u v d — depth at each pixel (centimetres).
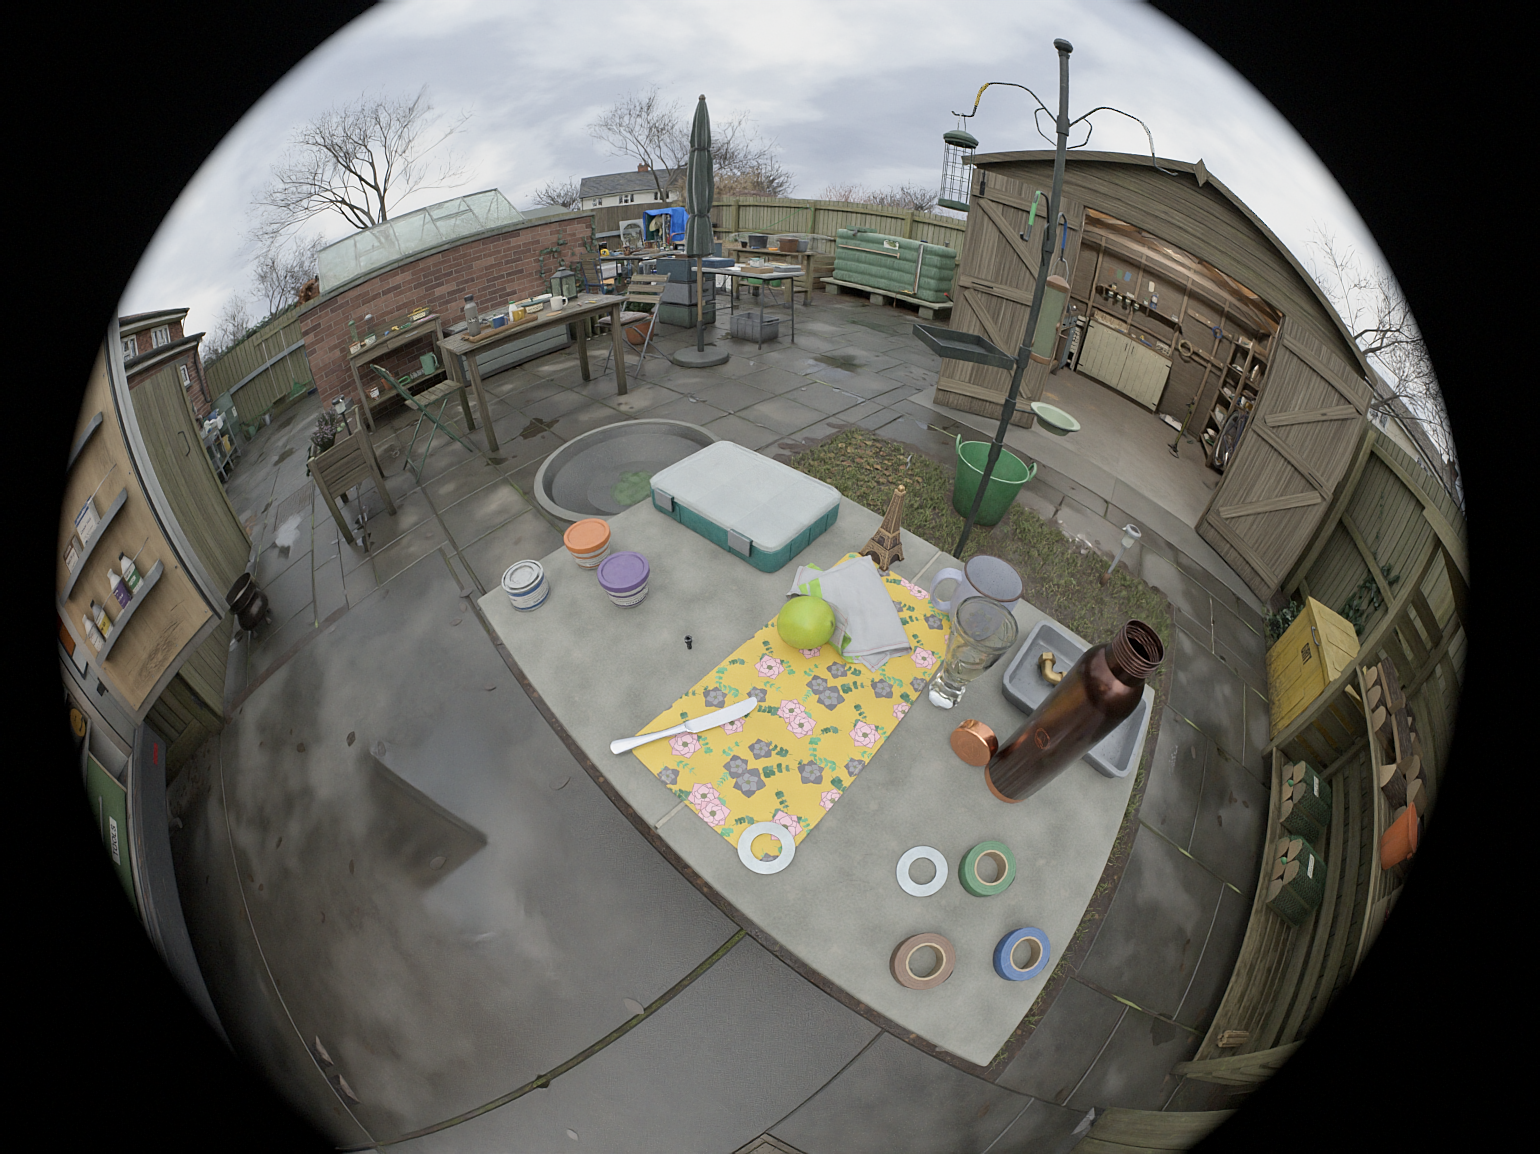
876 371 357.6
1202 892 79.5
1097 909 88.1
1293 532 146.5
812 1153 44.2
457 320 337.6
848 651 57.9
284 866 72.2
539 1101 48.5
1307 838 62.2
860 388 324.9
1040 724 36.7
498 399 316.5
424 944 75.2
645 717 51.1
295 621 149.2
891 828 42.7
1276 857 66.7
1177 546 216.0
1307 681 99.0
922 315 564.9
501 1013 67.0
